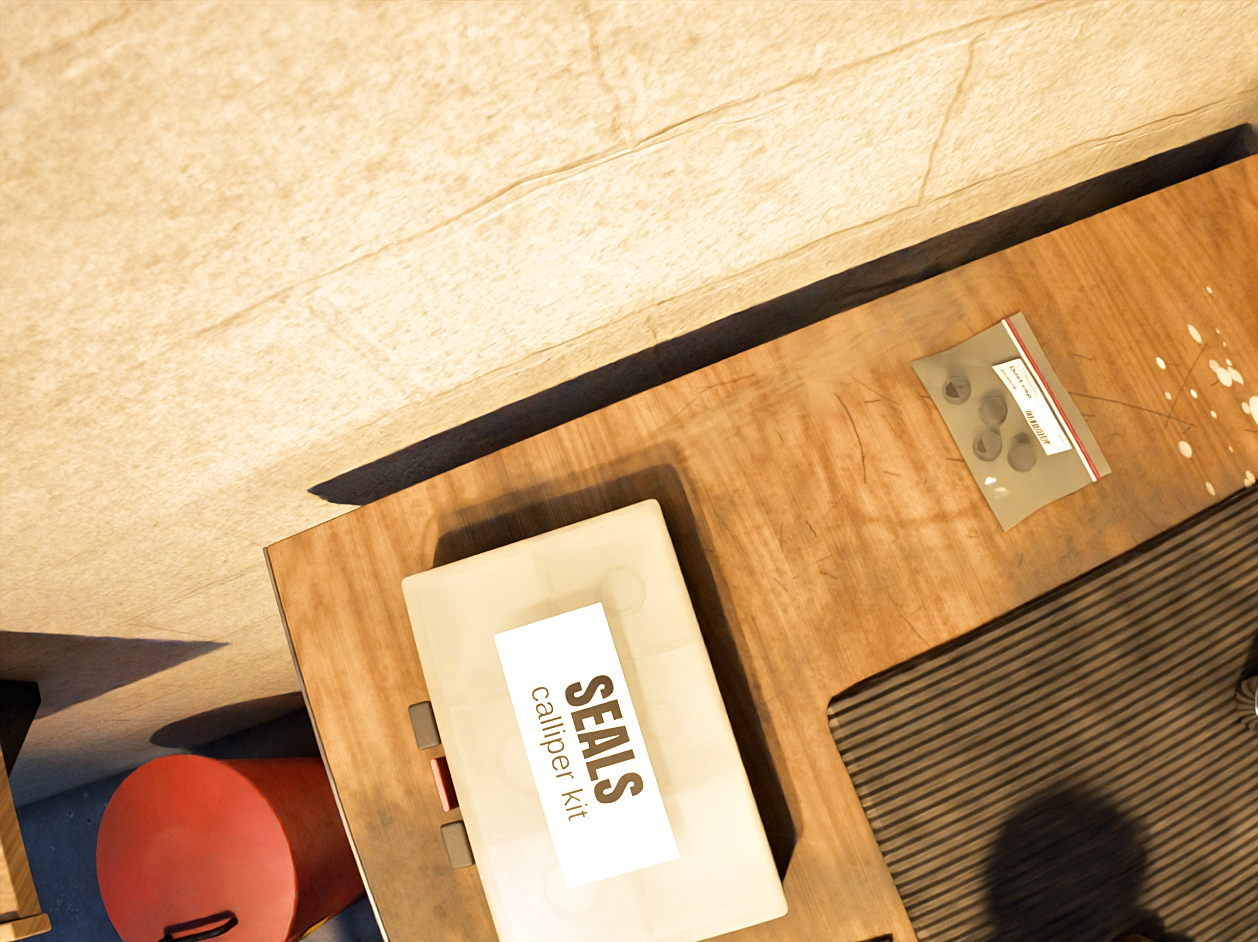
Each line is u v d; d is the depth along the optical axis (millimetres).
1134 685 388
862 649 415
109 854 948
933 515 427
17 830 480
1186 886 358
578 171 332
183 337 330
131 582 553
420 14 231
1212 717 378
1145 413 425
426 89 260
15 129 204
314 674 446
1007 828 380
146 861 930
